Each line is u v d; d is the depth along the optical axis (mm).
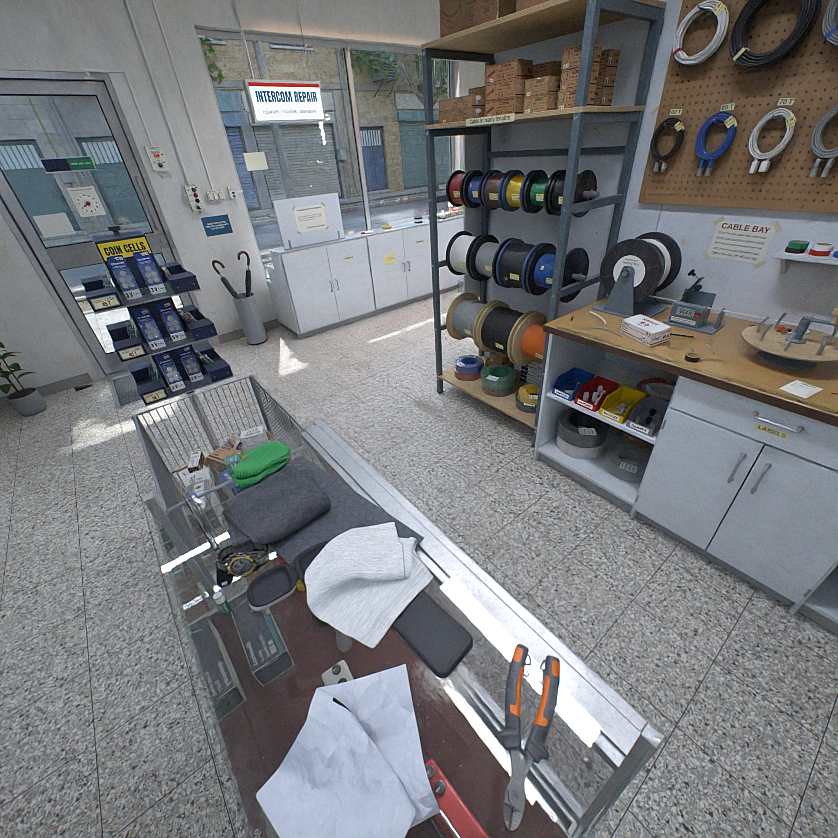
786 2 1313
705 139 1608
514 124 2237
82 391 3403
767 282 1653
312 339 4056
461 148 4954
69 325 3295
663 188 1786
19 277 2998
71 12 2644
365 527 789
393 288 4490
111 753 1292
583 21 1648
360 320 4426
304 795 473
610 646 1473
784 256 1482
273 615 1170
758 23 1378
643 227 1934
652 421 1820
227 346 4034
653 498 1783
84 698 1431
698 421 1495
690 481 1614
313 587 673
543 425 2212
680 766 1185
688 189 1717
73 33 2685
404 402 2957
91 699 1427
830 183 1395
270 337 4166
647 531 1884
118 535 2053
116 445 2716
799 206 1476
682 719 1279
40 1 2549
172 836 1125
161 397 1745
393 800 446
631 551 1800
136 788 1216
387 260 4290
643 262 1722
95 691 1448
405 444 2541
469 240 2400
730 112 1520
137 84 2971
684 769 1179
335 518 824
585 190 1783
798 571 1430
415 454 2453
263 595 687
